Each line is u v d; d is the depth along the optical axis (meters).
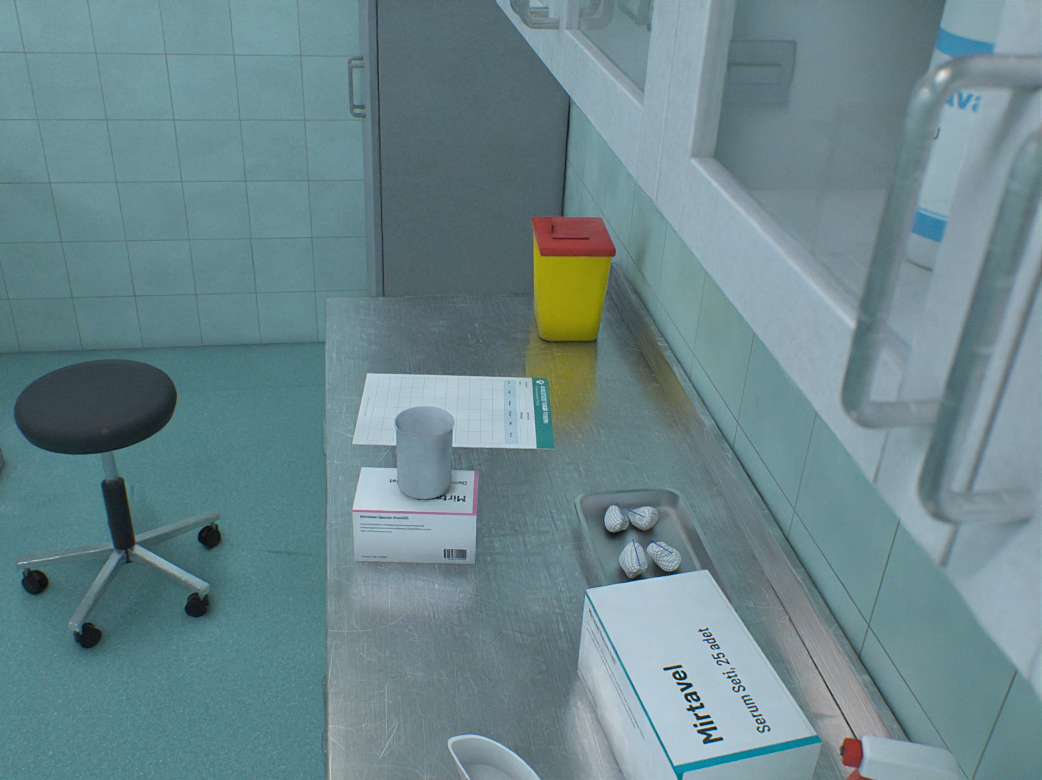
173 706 2.200
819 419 1.162
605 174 2.056
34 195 3.235
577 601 1.227
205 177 3.297
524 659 1.141
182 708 2.197
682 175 0.669
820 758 1.042
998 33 0.344
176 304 3.500
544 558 1.293
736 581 1.273
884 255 0.347
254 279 3.501
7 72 3.041
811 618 1.159
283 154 3.301
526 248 2.499
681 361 1.636
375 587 1.231
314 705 2.222
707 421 1.484
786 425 1.251
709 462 1.470
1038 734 0.808
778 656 1.164
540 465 1.472
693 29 0.637
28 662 2.288
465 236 2.456
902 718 1.011
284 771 2.070
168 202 3.318
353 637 1.157
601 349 1.790
